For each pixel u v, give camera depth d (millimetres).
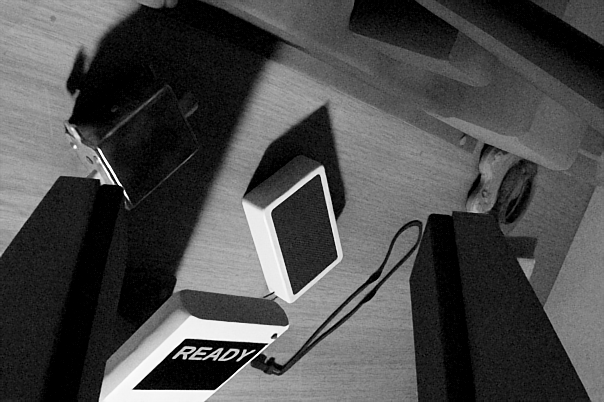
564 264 945
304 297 601
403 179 637
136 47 419
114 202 66
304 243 544
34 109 389
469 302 62
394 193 635
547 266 907
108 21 401
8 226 402
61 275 59
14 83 376
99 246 63
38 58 380
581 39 278
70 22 386
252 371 590
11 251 60
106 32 403
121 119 399
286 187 515
